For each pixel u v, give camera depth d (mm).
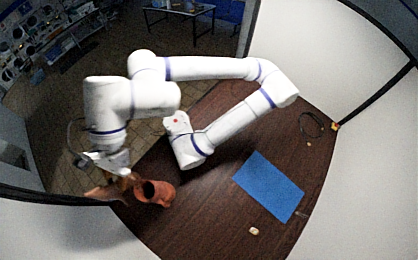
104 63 2838
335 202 682
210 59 487
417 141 253
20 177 1140
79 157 246
